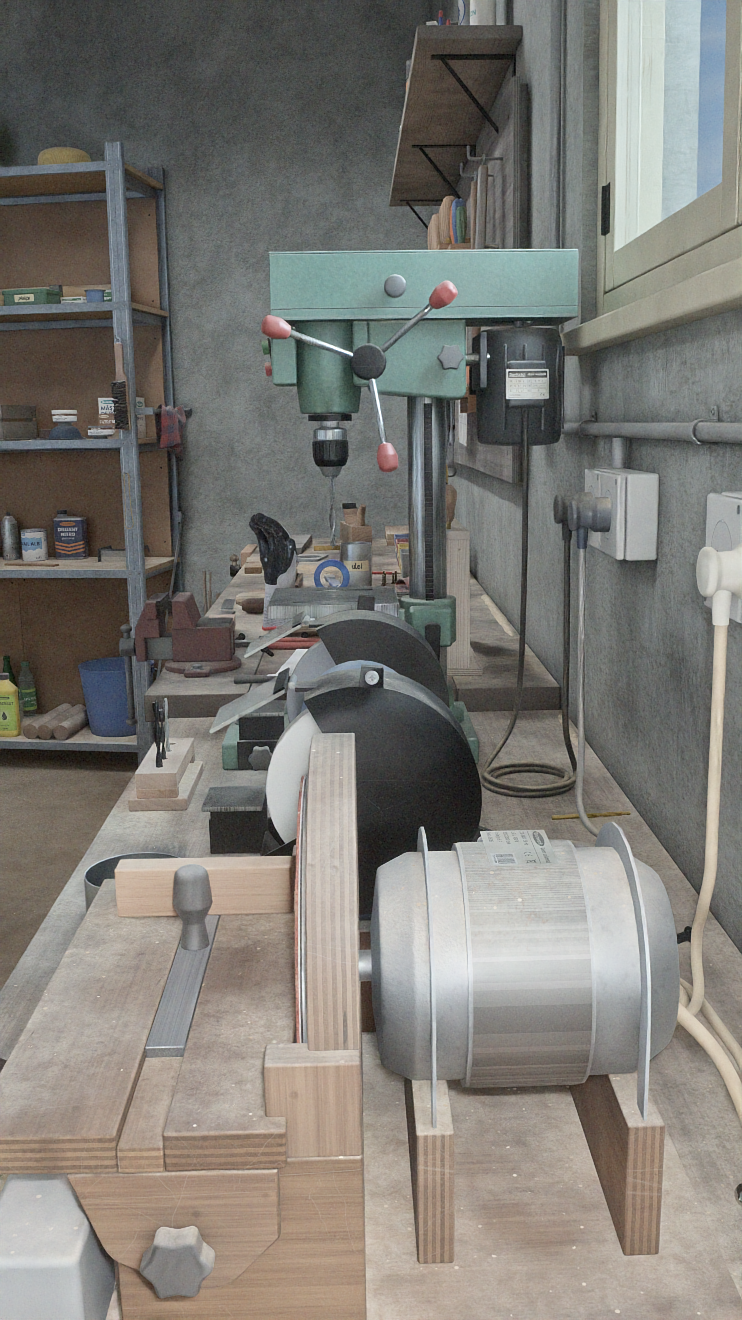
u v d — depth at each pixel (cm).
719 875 99.6
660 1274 55.4
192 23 423.3
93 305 404.0
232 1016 56.9
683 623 109.2
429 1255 56.3
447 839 89.9
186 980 60.8
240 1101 49.7
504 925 56.0
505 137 201.2
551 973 55.3
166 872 68.0
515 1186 62.3
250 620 238.1
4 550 460.3
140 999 58.7
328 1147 48.8
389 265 136.6
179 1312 50.3
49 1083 51.1
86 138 437.1
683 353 107.0
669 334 111.6
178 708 174.1
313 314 137.5
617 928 56.5
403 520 449.0
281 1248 49.8
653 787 121.6
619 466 128.2
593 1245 57.6
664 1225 58.9
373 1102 70.4
